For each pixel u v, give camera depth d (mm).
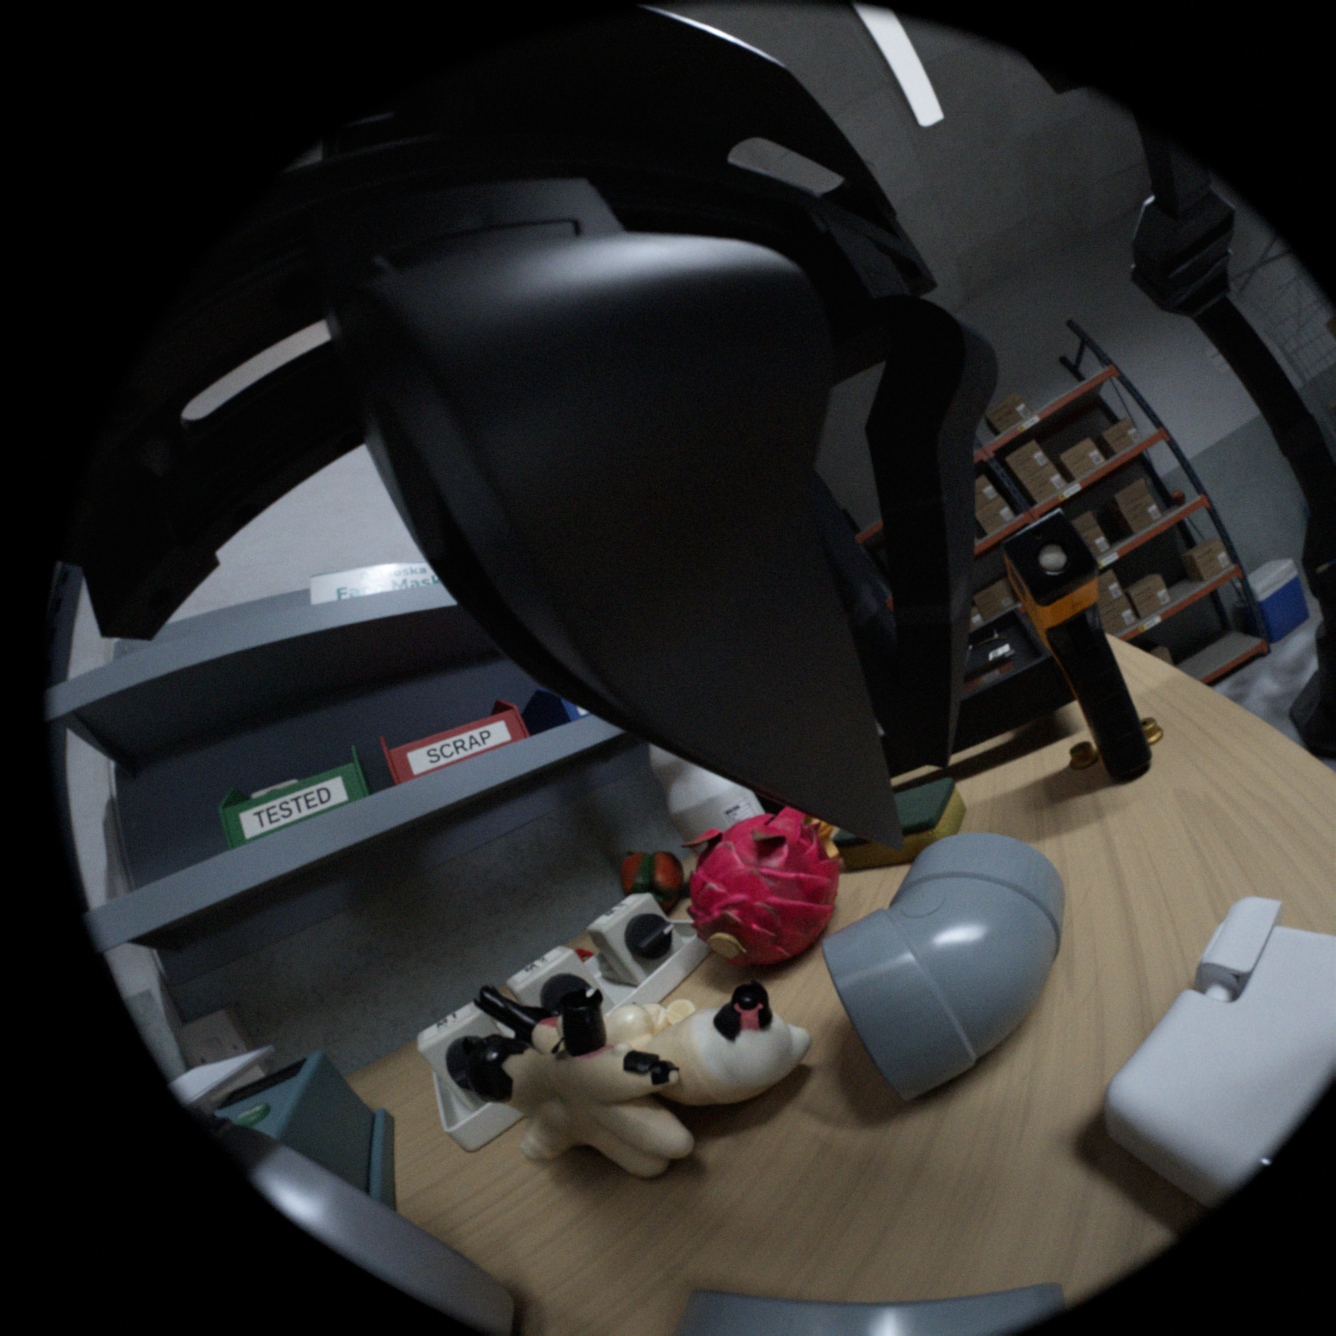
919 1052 73
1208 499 932
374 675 385
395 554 478
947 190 701
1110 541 1604
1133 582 1579
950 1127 65
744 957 203
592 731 430
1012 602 1823
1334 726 98
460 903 375
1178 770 140
